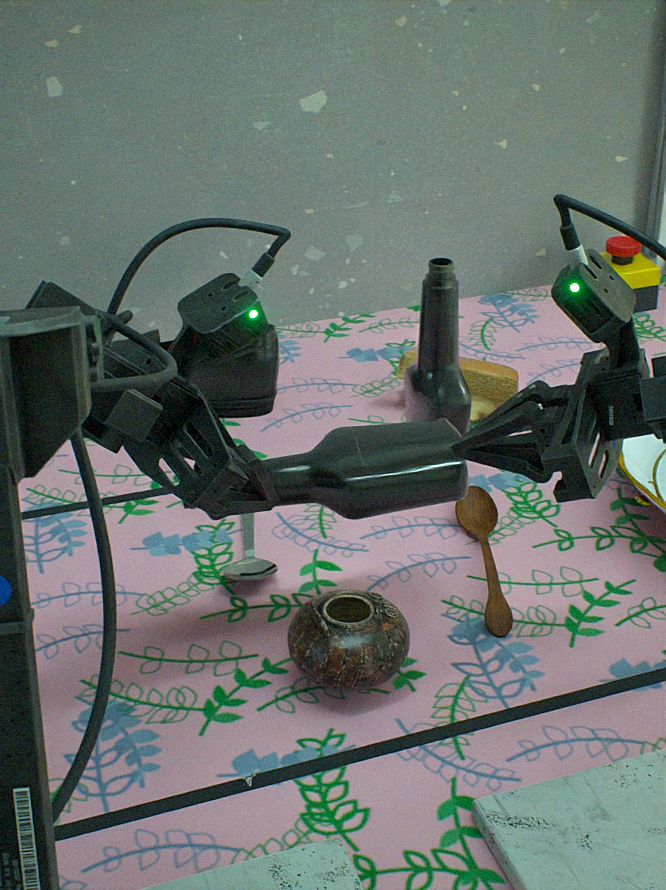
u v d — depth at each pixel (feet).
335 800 2.927
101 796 2.949
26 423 1.638
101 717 2.007
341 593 3.245
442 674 3.295
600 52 5.009
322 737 3.104
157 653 3.385
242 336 2.872
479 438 3.006
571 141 5.146
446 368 3.908
